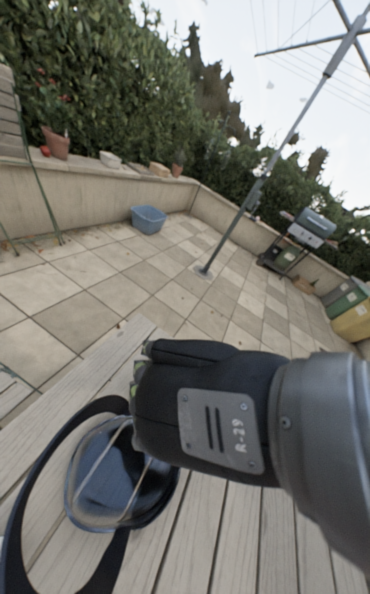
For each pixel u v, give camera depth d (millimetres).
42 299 1080
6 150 977
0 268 1104
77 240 1598
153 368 108
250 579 206
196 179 3752
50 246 1408
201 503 233
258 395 70
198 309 1648
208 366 90
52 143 1206
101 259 1557
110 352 318
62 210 1489
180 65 2115
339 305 2821
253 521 242
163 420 92
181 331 1375
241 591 198
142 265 1752
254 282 2633
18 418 217
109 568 125
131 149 2128
